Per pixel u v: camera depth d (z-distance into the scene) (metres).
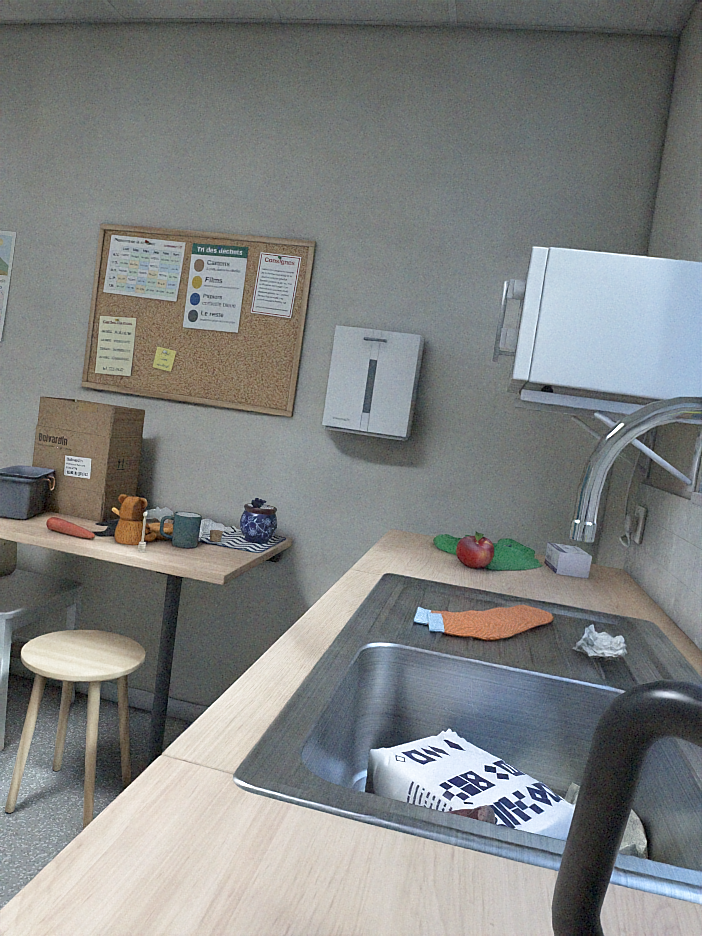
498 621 1.047
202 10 2.240
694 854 0.584
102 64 2.401
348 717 0.805
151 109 2.369
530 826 0.629
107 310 2.430
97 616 2.512
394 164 2.199
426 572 1.349
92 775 1.750
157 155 2.372
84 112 2.425
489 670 0.863
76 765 2.054
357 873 0.434
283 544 2.226
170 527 2.055
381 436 2.138
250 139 2.297
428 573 1.343
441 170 2.168
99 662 1.780
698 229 1.490
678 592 1.219
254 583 2.373
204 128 2.330
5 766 1.988
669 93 2.012
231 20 2.277
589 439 2.113
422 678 0.880
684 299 1.208
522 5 1.973
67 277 2.470
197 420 2.388
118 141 2.402
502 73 2.113
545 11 1.985
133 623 2.481
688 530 1.219
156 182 2.378
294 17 2.213
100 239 2.416
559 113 2.083
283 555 2.345
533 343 1.270
